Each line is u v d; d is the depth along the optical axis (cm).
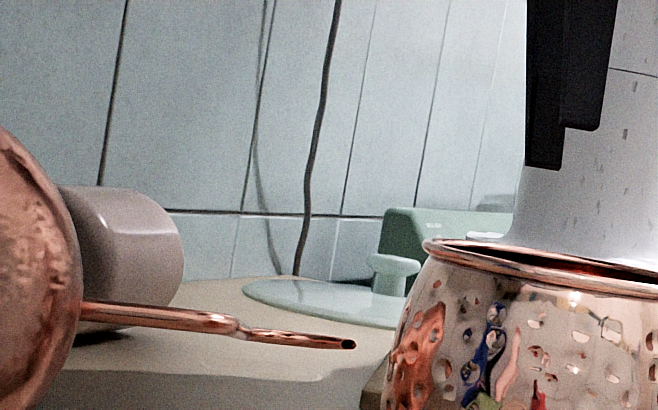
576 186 65.0
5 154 35.6
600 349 34.0
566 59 38.7
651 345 34.7
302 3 107.3
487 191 170.2
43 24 75.6
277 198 110.4
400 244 120.4
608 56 39.0
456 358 34.5
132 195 67.9
